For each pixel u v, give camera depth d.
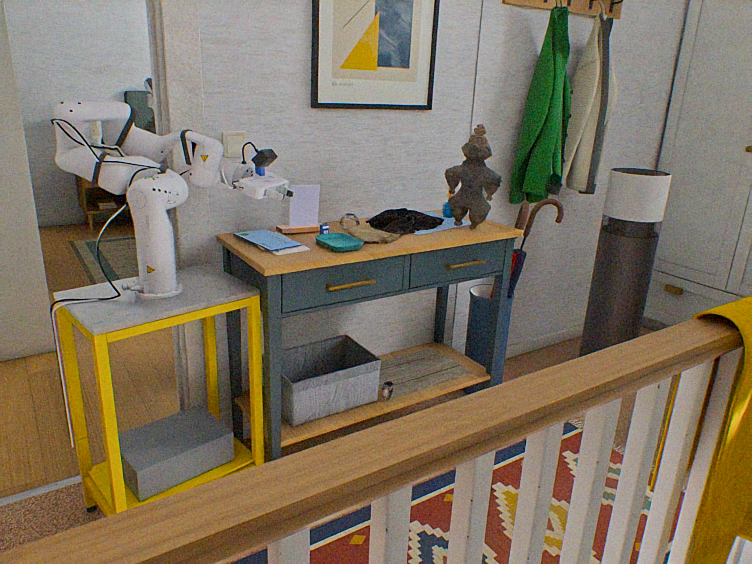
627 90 2.800
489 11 2.216
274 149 1.905
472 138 1.959
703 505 1.038
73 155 1.499
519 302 2.822
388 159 2.161
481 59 2.262
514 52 2.343
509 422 0.617
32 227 2.570
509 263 2.113
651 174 2.483
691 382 0.892
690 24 2.837
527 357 2.900
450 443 0.573
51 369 2.604
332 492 0.504
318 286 1.688
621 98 2.793
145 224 1.488
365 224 1.937
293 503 0.483
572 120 2.518
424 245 1.841
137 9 4.816
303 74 1.884
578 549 0.829
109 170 1.485
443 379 2.206
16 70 4.489
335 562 1.624
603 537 1.753
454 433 0.586
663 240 3.121
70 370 1.616
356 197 2.133
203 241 1.848
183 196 1.574
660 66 2.886
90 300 1.505
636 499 0.879
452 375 2.238
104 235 4.711
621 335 2.560
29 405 2.323
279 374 1.705
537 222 2.723
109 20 4.730
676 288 3.077
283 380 1.859
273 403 1.725
